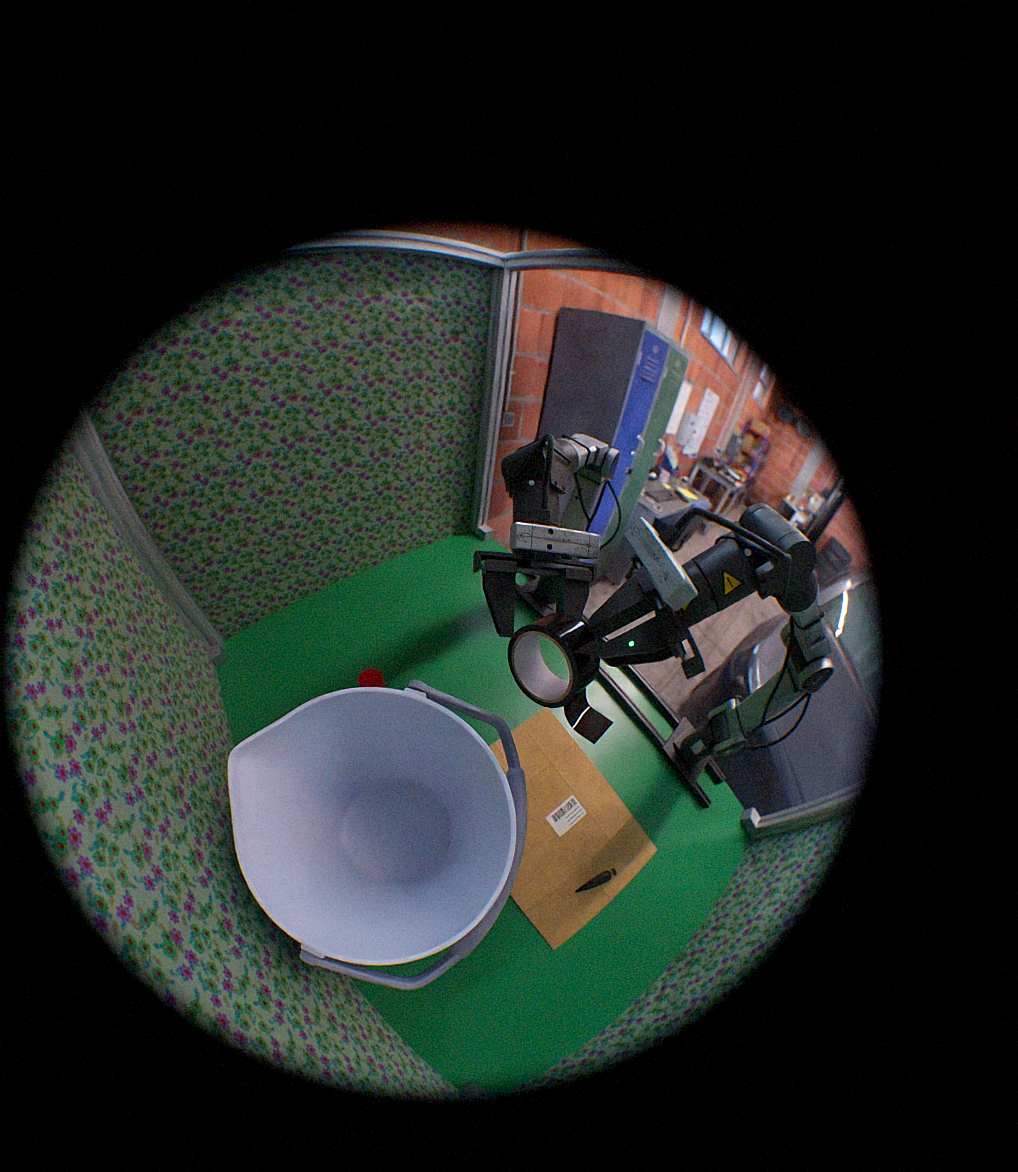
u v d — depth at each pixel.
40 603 0.134
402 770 0.527
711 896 0.389
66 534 0.182
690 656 1.875
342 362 0.398
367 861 0.475
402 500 0.766
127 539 0.356
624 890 0.434
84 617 0.214
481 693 0.673
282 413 0.421
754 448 3.004
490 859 0.291
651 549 0.206
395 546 0.880
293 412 0.433
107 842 0.137
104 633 0.254
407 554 0.919
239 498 0.502
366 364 0.424
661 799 0.533
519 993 0.332
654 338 0.597
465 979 0.355
